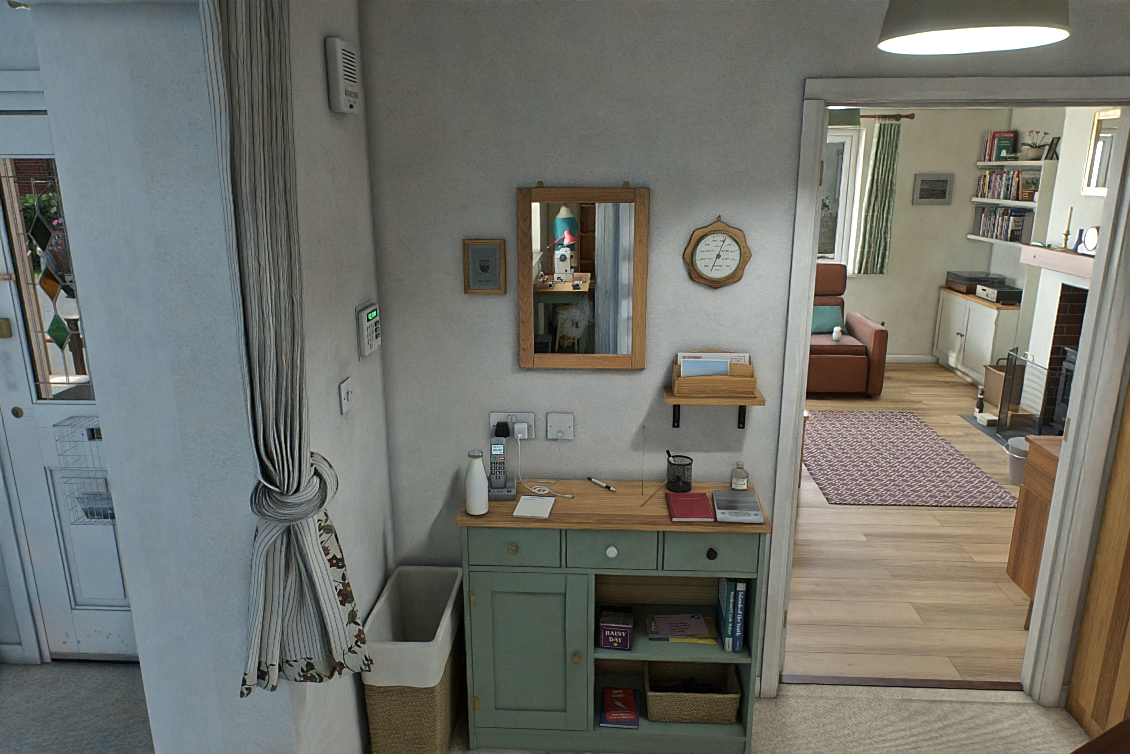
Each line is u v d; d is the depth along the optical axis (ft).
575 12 7.236
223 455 5.409
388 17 7.330
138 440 5.412
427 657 7.261
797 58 7.241
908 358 24.244
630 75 7.355
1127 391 7.821
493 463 7.991
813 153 7.401
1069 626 8.558
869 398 20.585
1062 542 8.429
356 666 5.732
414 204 7.775
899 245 23.408
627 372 8.117
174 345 5.216
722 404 7.696
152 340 5.215
